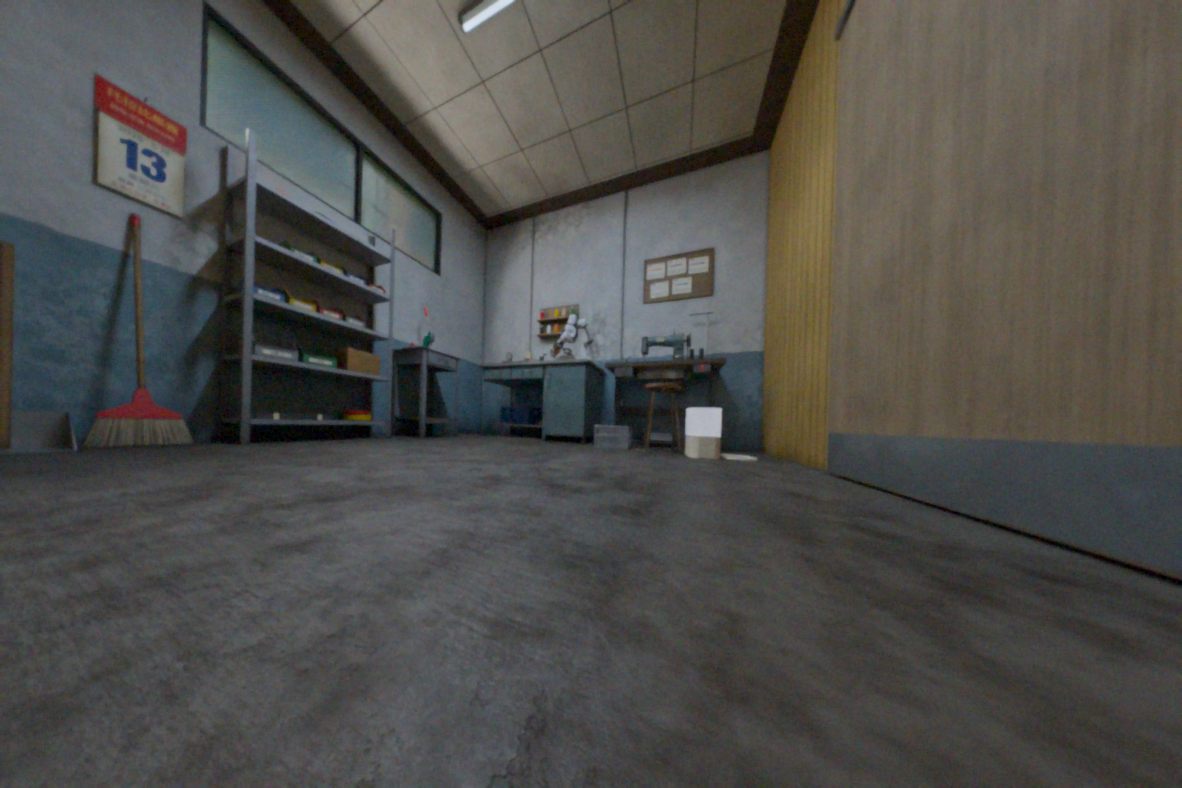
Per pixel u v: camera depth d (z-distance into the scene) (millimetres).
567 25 1933
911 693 232
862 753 187
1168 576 465
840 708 217
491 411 4028
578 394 2760
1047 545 579
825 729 201
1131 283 479
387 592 335
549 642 270
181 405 1627
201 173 1671
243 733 184
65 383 1318
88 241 1359
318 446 1706
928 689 237
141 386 1401
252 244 1653
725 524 623
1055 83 586
